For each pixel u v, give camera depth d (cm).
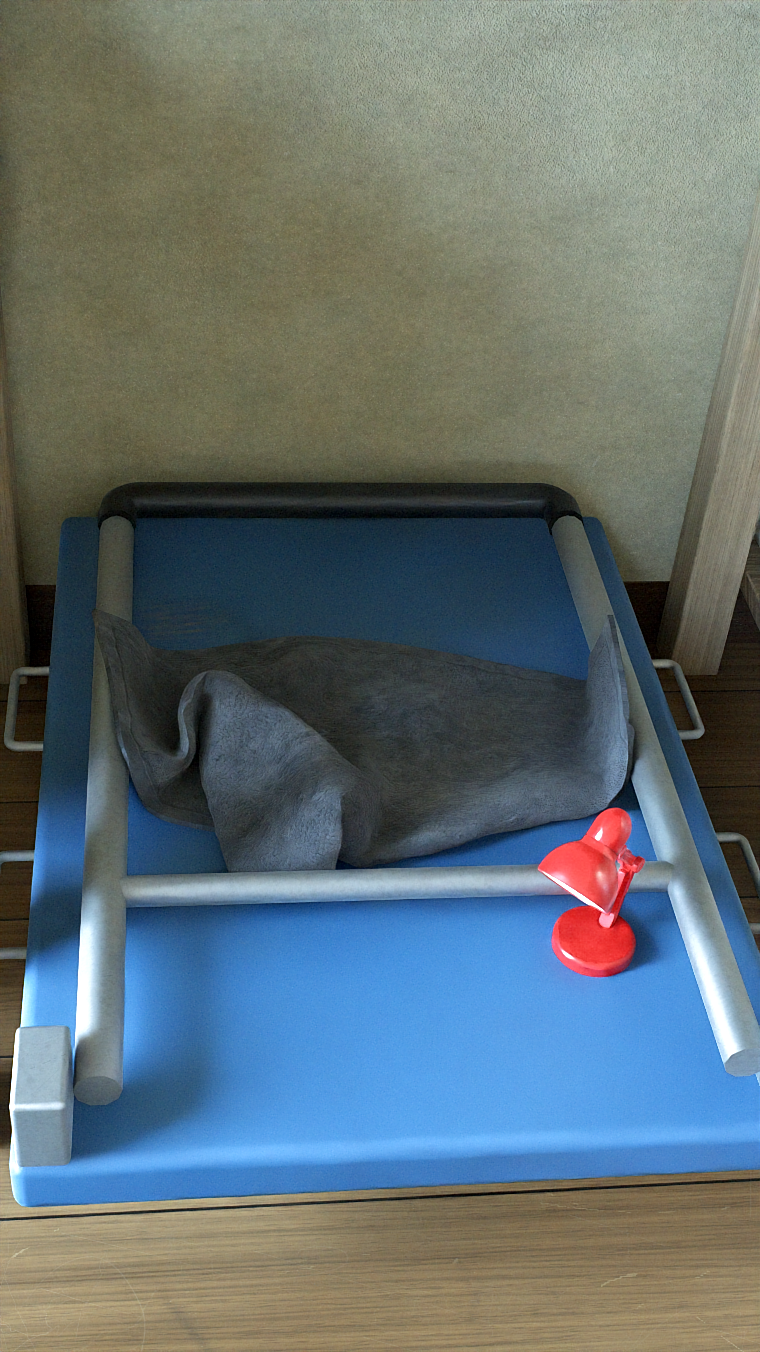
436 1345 82.1
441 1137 75.3
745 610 127.2
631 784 94.8
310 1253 85.6
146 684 95.2
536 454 116.2
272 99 98.2
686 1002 82.5
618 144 102.3
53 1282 83.3
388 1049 78.9
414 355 110.2
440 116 99.9
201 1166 73.8
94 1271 84.0
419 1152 75.0
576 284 108.1
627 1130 76.3
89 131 98.3
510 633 105.1
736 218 106.3
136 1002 80.0
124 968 78.3
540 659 103.3
